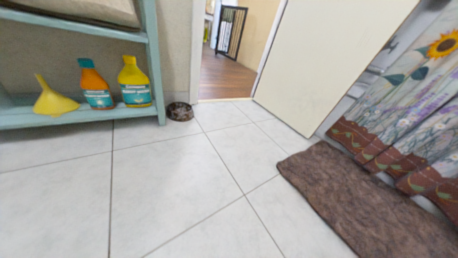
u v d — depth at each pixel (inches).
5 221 11.87
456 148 20.74
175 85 30.78
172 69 28.34
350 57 26.22
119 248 12.25
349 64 26.53
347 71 26.98
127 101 22.38
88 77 18.05
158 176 18.44
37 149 17.37
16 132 18.46
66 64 19.99
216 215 16.37
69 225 12.64
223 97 45.59
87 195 14.80
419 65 23.30
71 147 18.69
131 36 16.46
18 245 11.01
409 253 17.93
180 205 16.27
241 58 106.22
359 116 30.34
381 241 18.13
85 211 13.71
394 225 20.85
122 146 20.80
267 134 33.84
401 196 26.36
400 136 24.22
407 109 24.10
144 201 15.68
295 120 37.96
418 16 38.18
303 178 23.94
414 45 22.77
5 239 11.09
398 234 19.43
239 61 108.81
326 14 27.86
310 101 33.74
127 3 15.23
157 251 12.69
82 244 11.90
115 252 12.00
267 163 25.64
